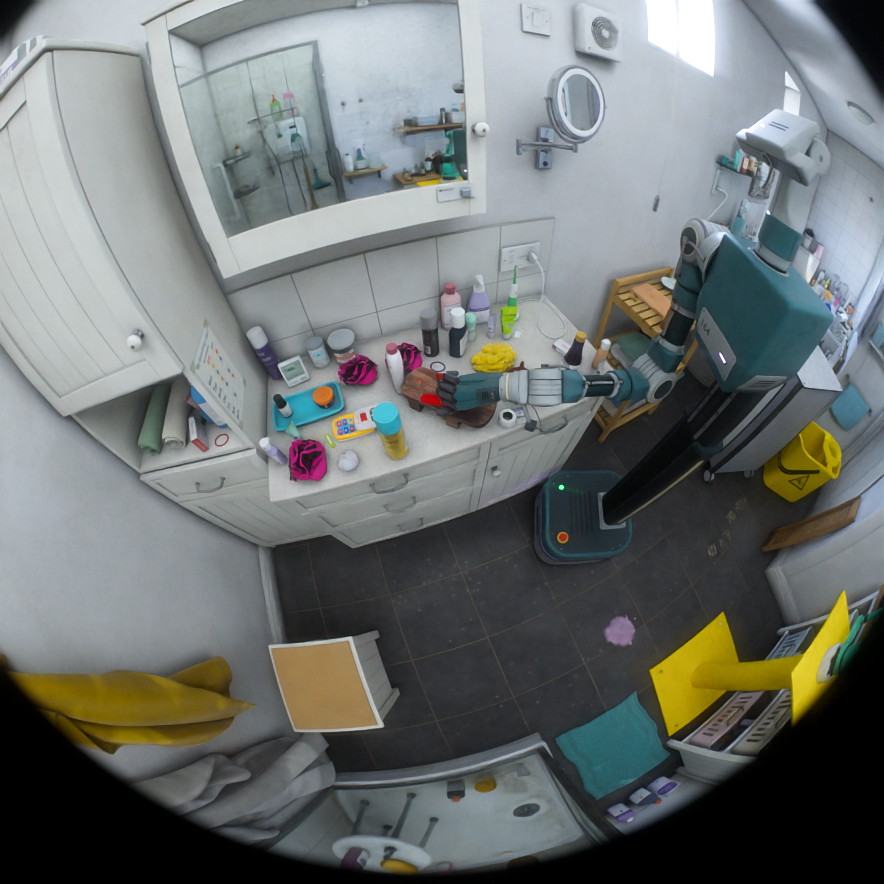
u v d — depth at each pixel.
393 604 1.109
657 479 0.737
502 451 0.909
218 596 0.746
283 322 0.887
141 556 0.516
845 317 1.018
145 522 0.599
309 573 1.212
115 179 0.302
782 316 0.235
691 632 0.722
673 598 0.888
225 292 0.765
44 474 0.308
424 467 0.830
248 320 0.841
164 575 0.564
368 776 0.429
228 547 0.966
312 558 1.266
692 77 0.593
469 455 0.866
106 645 0.224
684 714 0.377
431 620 1.048
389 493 0.874
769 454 0.995
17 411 0.272
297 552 1.285
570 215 0.939
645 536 1.154
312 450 0.697
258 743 0.355
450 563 1.230
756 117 0.717
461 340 0.895
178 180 0.526
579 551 0.998
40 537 0.224
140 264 0.387
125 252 0.344
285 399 0.862
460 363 0.932
